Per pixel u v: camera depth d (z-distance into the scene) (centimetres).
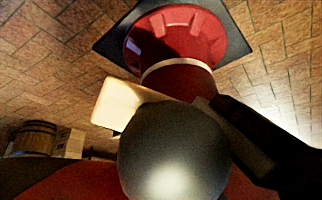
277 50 157.7
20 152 238.4
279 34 143.6
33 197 10.0
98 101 8.8
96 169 12.8
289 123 292.7
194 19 30.5
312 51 160.6
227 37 36.0
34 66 168.7
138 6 30.1
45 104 227.7
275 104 239.0
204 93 25.7
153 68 29.7
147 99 9.1
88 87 197.8
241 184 14.5
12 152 240.5
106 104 8.7
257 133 5.2
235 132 5.3
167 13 30.1
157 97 9.2
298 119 279.8
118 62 41.2
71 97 214.8
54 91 203.5
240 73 182.3
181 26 31.8
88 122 277.6
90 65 167.6
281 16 130.7
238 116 5.9
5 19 129.4
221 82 194.6
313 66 177.2
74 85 194.3
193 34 31.5
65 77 182.5
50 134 265.0
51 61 163.2
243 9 124.6
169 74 27.5
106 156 458.8
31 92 204.6
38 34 139.1
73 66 168.7
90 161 14.2
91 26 132.7
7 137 274.4
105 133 320.3
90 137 335.4
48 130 264.6
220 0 29.8
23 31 137.1
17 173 11.3
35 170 11.7
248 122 5.6
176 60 28.6
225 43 35.9
